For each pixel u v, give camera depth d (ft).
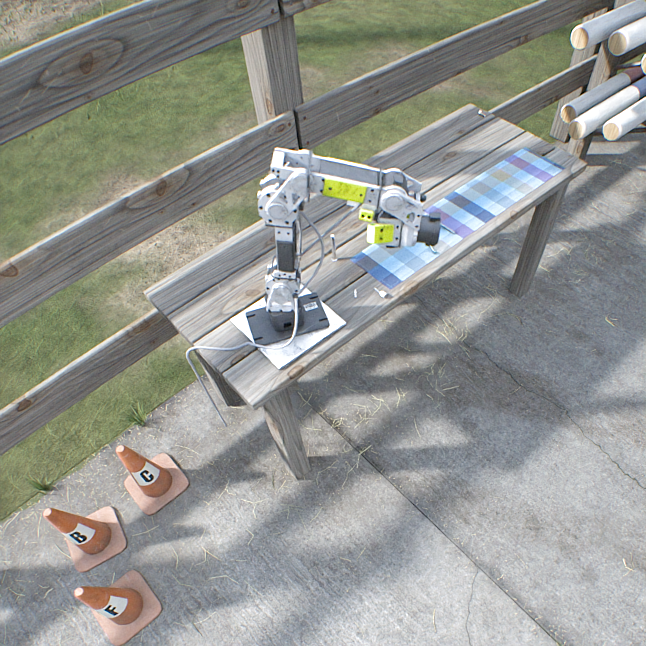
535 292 7.085
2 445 4.677
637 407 6.131
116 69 3.219
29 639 5.010
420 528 5.484
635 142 8.888
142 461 5.233
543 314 6.885
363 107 5.001
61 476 5.909
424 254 4.641
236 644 4.961
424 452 5.922
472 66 5.669
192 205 4.424
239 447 6.026
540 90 6.999
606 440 5.925
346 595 5.165
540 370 6.435
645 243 7.545
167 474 5.728
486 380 6.382
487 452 5.898
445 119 5.763
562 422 6.060
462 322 6.849
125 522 5.610
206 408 6.305
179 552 5.429
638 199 8.067
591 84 7.343
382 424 6.119
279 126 4.477
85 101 3.225
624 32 5.407
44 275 3.878
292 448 5.115
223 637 4.996
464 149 5.453
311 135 4.803
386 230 3.220
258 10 3.588
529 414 6.127
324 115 4.738
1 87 2.821
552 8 5.876
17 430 4.694
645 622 4.923
